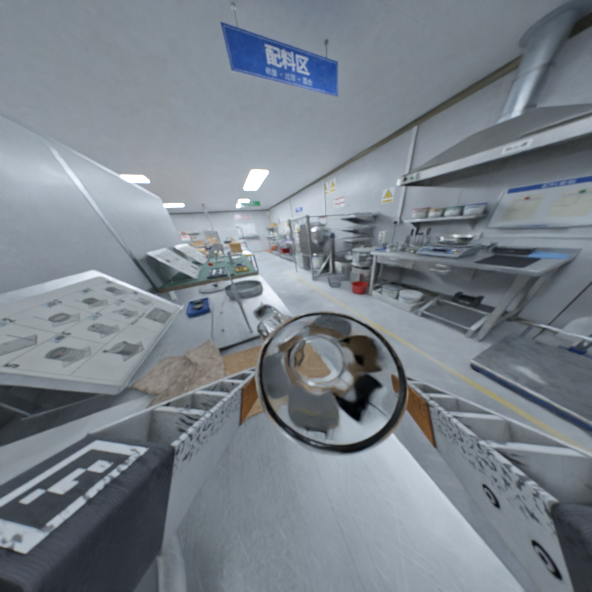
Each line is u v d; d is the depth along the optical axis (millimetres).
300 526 170
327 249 3776
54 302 392
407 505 177
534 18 796
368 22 755
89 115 1152
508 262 1008
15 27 669
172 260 1156
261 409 282
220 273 1213
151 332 506
